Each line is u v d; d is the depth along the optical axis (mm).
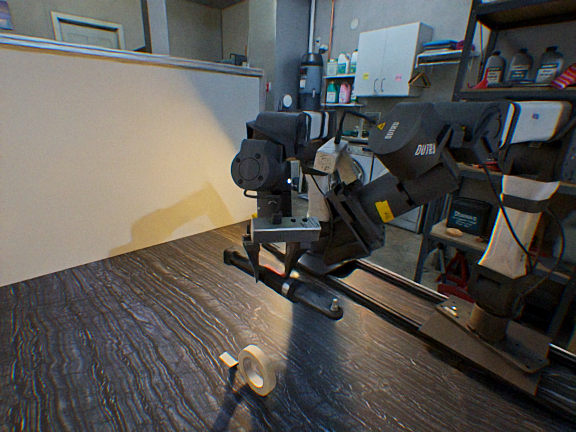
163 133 930
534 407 492
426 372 551
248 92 1097
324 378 531
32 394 485
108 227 895
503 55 1860
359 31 3795
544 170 458
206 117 1012
